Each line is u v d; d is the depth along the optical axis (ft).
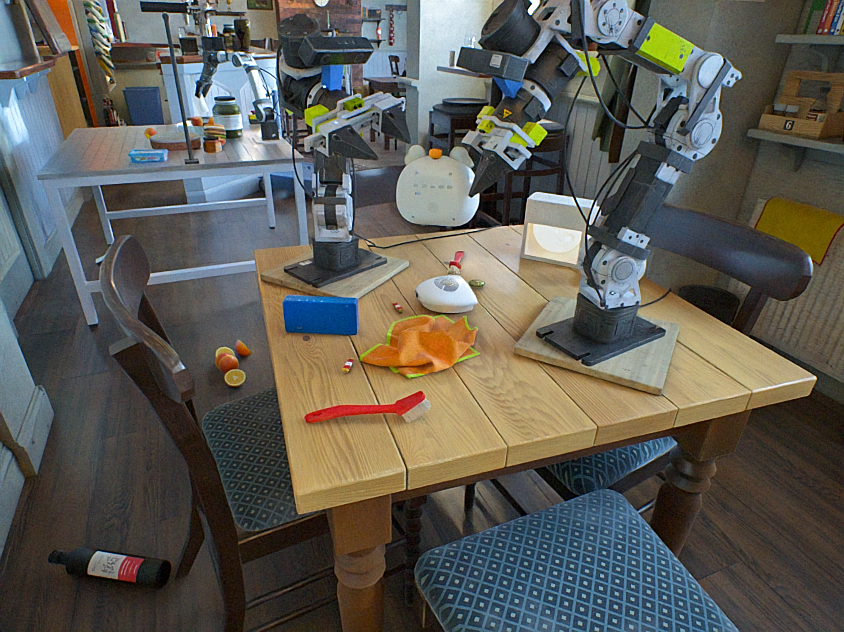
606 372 2.850
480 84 13.509
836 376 6.643
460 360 3.009
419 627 3.094
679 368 2.983
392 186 5.284
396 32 34.924
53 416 6.371
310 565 4.667
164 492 5.369
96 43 17.086
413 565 4.077
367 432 2.464
